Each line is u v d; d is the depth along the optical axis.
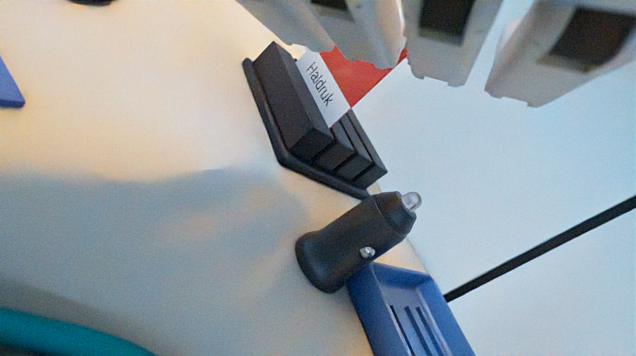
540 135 0.228
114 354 0.067
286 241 0.142
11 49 0.099
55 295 0.071
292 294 0.125
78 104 0.105
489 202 0.236
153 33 0.162
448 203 0.252
